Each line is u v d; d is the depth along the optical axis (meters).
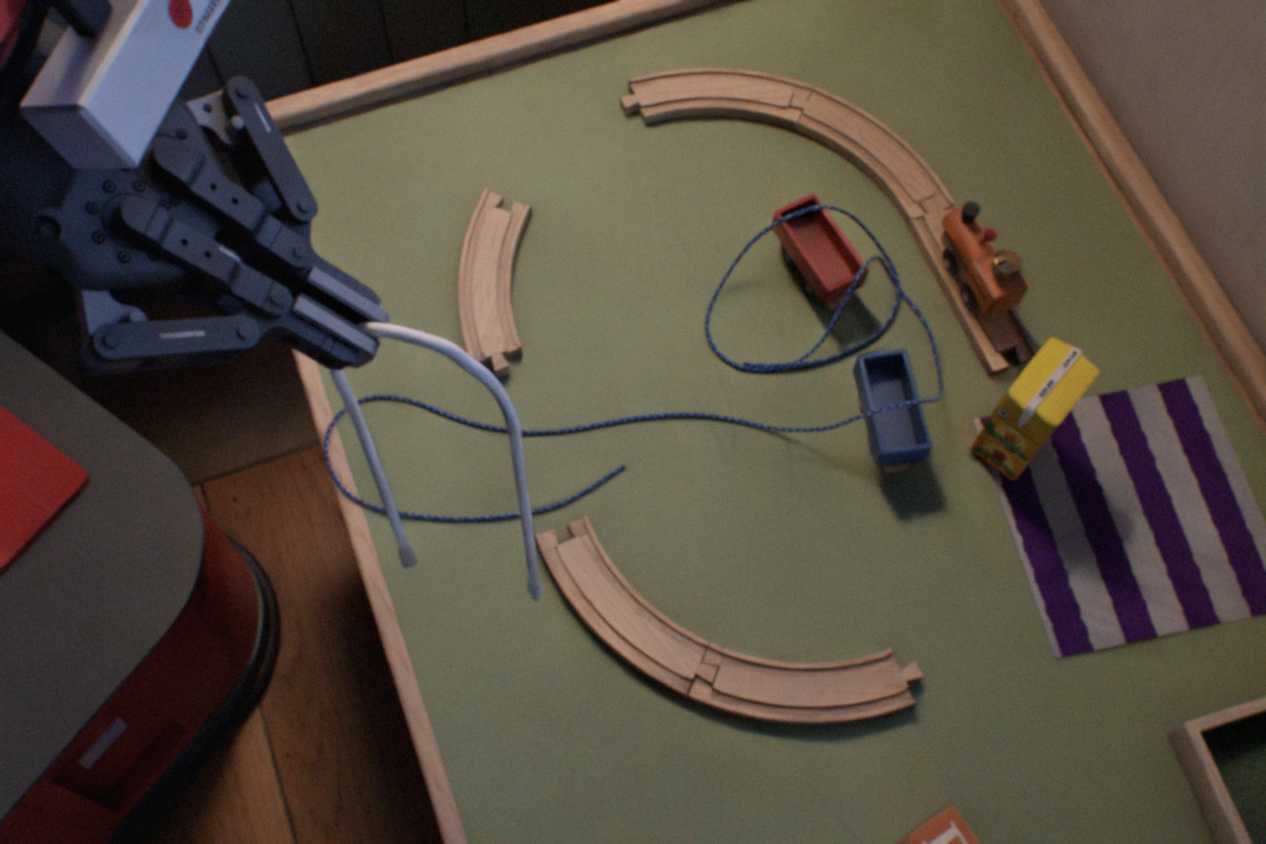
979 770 0.882
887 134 1.080
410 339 0.507
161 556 1.206
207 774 1.421
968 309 1.015
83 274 0.449
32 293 1.514
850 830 0.865
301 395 1.606
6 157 0.423
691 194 1.064
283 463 1.569
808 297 1.027
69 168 0.432
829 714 0.887
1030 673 0.910
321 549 1.526
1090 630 0.921
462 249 1.039
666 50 1.122
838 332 1.015
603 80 1.108
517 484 0.619
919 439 0.944
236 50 1.310
